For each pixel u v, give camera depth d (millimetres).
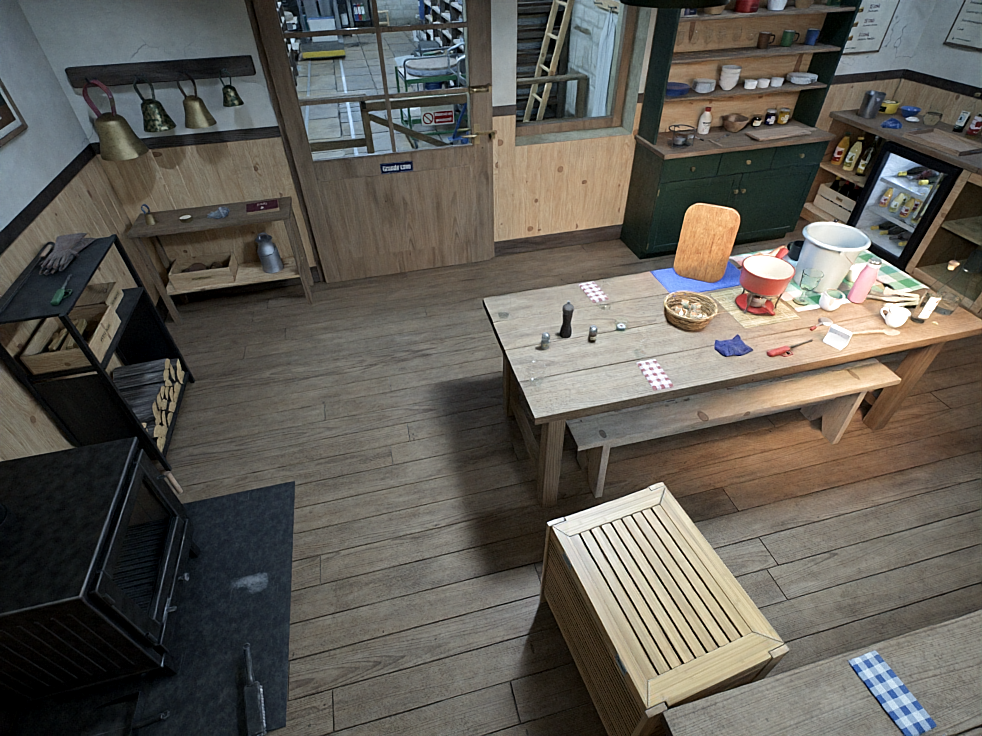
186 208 3563
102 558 1630
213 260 3796
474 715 1892
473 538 2429
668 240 4204
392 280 4170
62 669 1727
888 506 2518
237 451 2854
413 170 3732
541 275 4182
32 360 2227
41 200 2618
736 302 2506
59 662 1700
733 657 1473
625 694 1511
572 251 4470
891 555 2328
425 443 2872
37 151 2657
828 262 2451
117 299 2676
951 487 2593
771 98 4106
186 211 3526
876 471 2674
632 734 1515
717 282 2670
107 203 3275
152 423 2743
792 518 2478
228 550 2400
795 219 4383
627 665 1462
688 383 2111
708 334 2352
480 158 3797
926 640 1358
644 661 1472
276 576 2301
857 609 2152
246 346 3556
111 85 2996
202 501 2606
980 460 2715
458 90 3476
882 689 1268
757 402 2439
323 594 2241
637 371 2172
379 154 3609
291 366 3388
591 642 1696
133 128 3204
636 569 1678
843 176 4343
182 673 2011
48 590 1514
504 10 3289
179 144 3320
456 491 2630
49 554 1600
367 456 2810
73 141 3012
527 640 2084
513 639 2095
